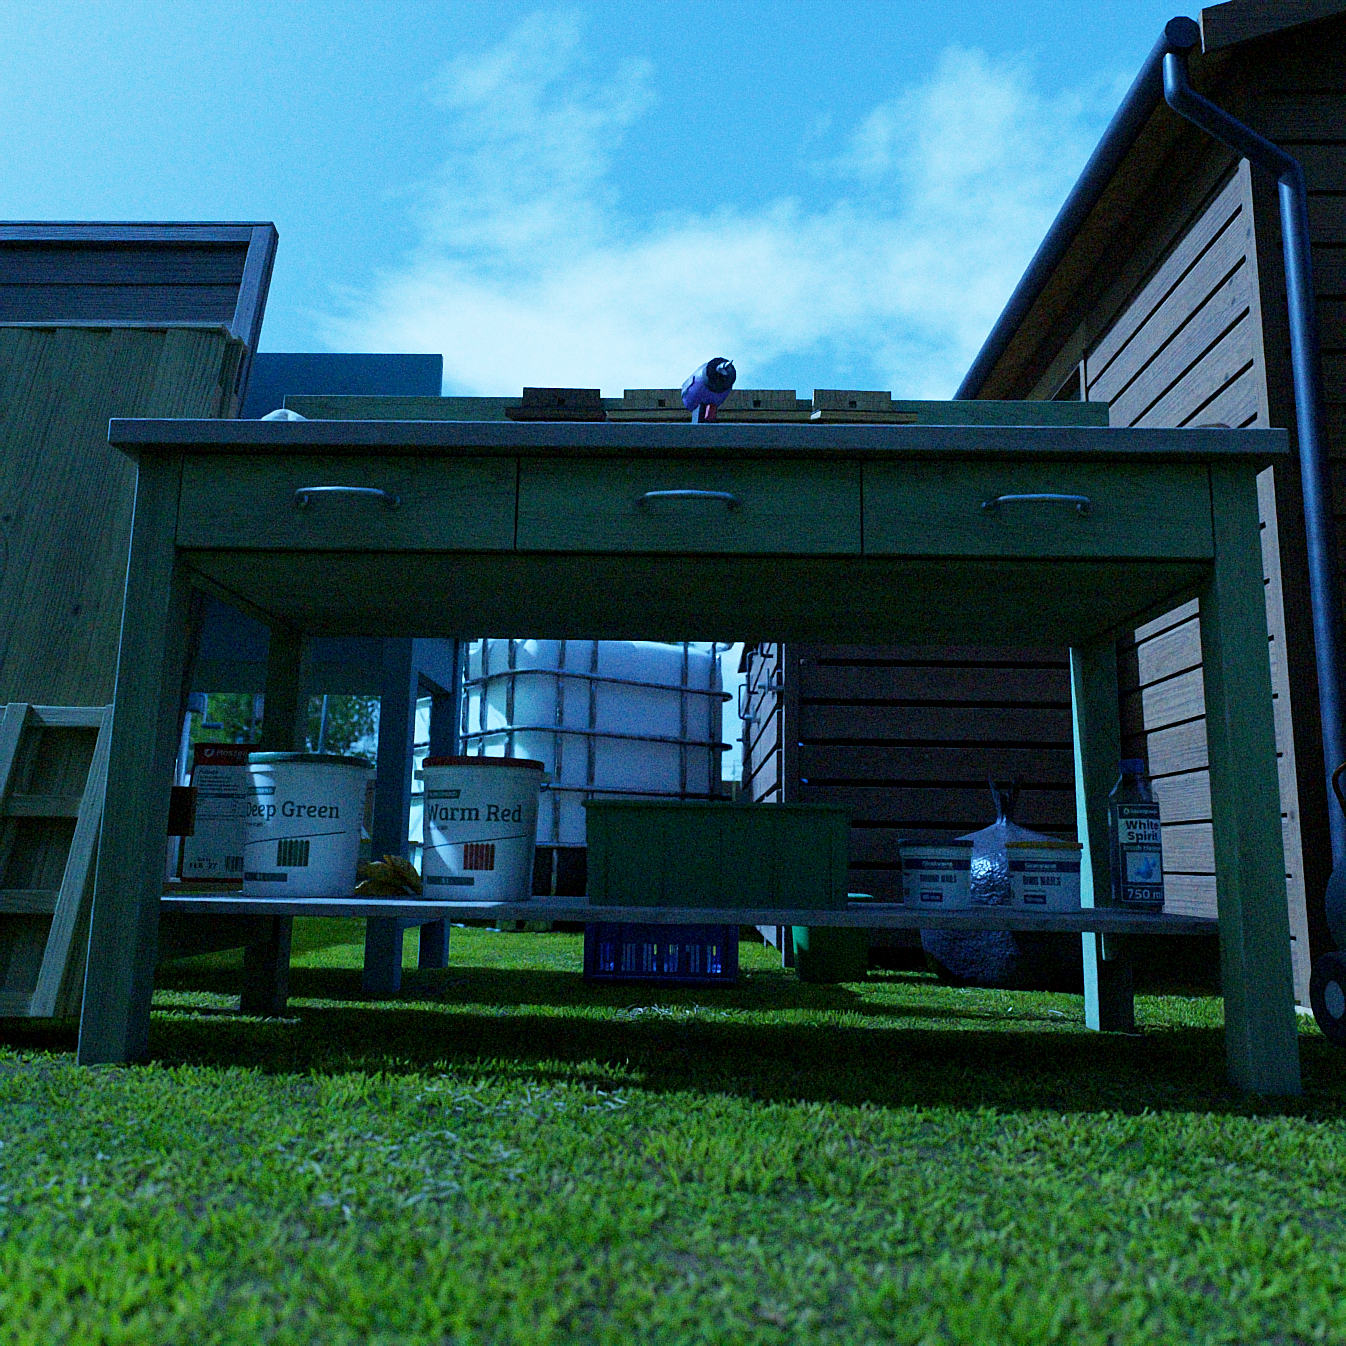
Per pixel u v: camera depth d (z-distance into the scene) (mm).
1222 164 2510
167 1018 1790
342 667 2394
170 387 1937
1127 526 1483
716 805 1574
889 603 1708
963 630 1892
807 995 2260
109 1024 1409
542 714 4038
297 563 1543
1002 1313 673
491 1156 1001
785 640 2008
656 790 4238
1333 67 2415
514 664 4117
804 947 2561
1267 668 1446
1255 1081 1362
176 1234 757
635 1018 1870
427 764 1686
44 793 1655
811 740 3371
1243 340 2403
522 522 1506
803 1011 1992
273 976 1919
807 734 2992
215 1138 1055
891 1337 643
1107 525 1484
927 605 1716
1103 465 1498
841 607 1741
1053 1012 2096
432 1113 1183
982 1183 961
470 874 1632
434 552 1553
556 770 4007
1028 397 3996
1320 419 2193
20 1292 672
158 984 2198
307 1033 1676
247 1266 735
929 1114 1196
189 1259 745
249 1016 1805
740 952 3332
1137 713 2943
